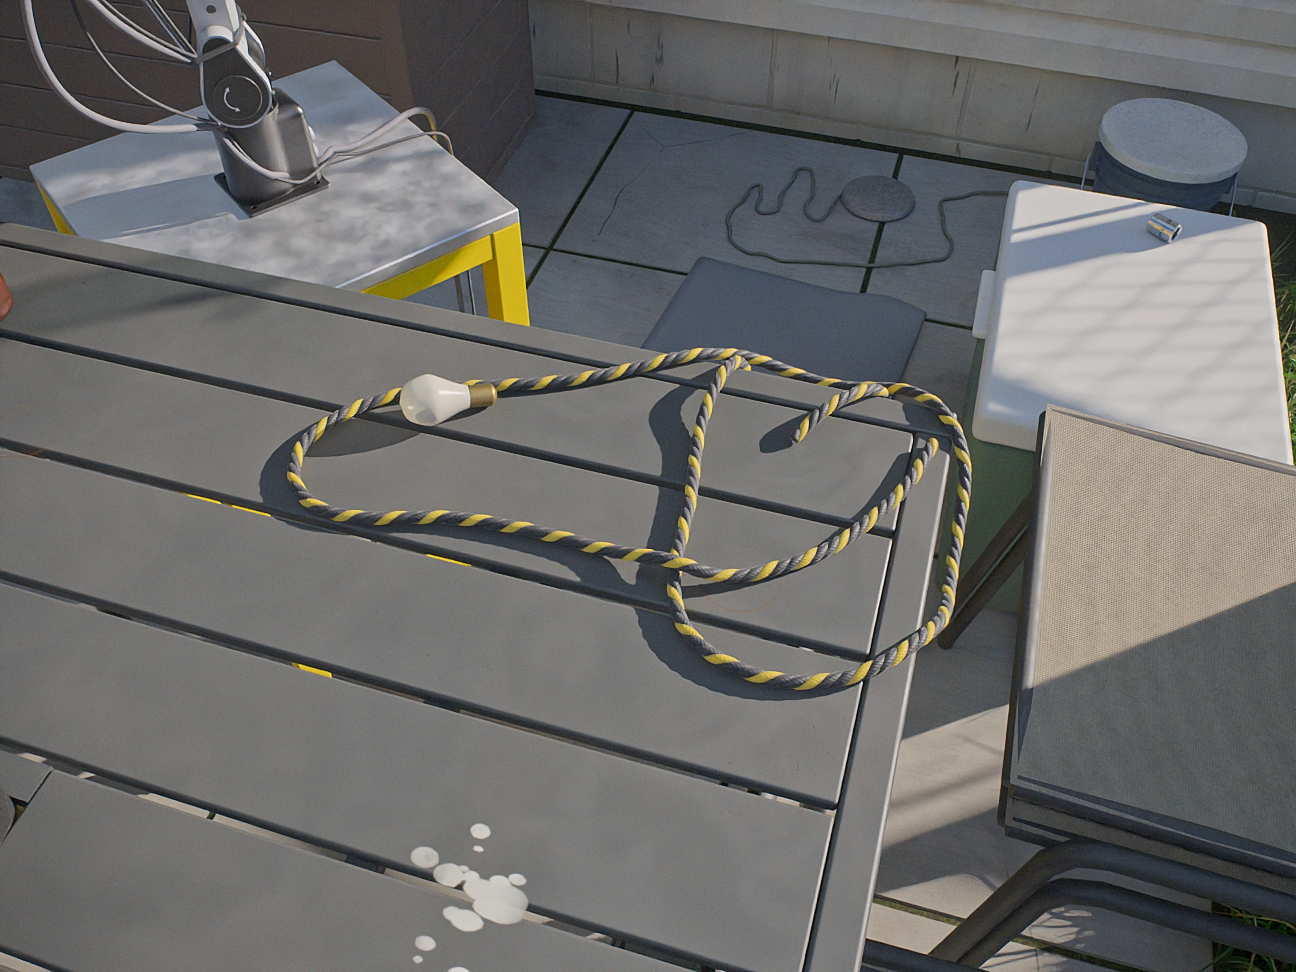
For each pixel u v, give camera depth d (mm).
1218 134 2011
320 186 1146
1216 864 916
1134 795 880
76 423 840
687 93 2484
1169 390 1362
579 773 651
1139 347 1414
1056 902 931
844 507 787
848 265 2139
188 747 661
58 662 699
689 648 709
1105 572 1030
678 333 2001
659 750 661
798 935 589
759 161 2383
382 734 667
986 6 2148
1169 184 1958
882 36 2239
